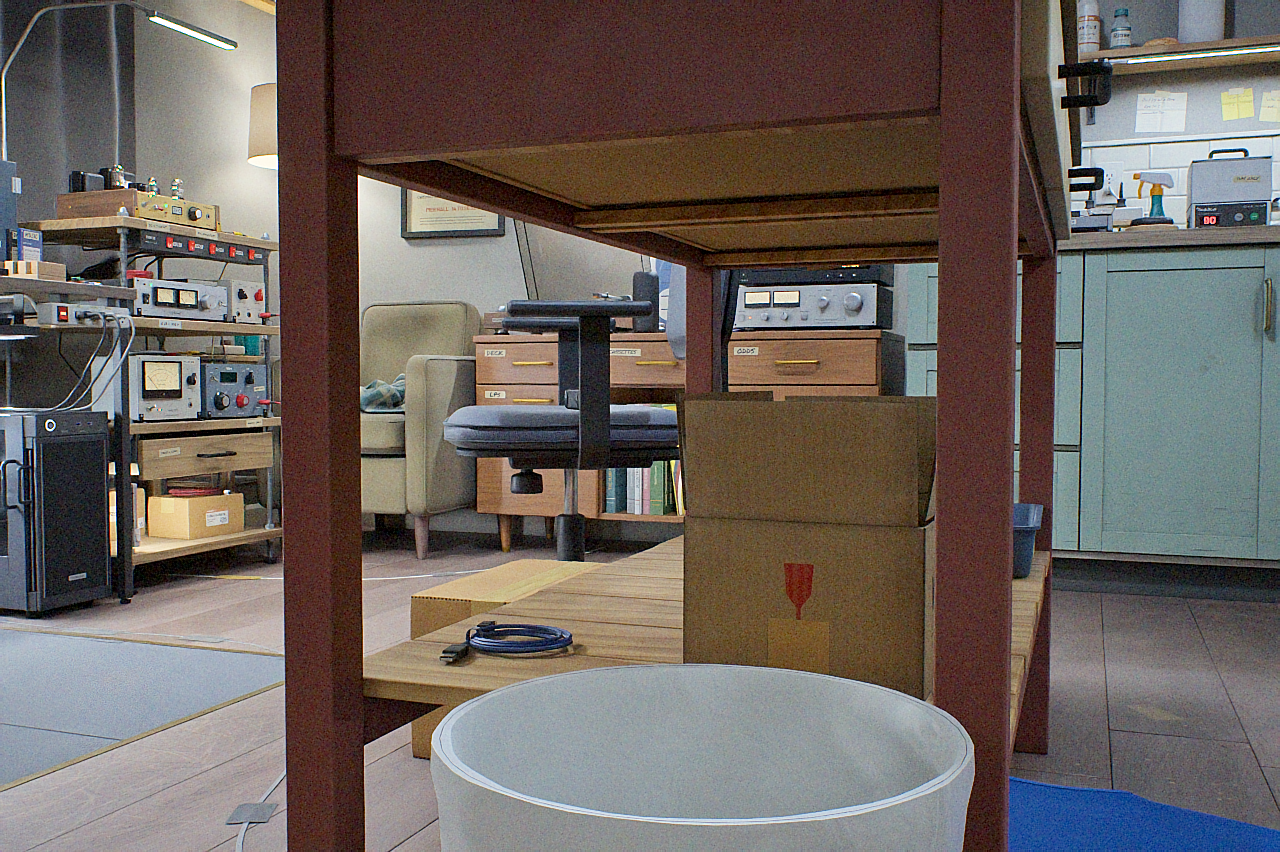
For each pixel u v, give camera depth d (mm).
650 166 1091
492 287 4074
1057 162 1054
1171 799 1509
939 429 746
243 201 4120
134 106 3589
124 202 2922
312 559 918
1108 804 1484
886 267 3324
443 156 929
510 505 3572
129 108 3578
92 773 1605
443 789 557
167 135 3776
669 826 481
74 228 2912
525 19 845
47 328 2973
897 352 3451
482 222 4068
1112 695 2002
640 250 1572
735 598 930
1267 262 2738
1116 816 1442
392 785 1558
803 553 908
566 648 1064
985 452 736
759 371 3281
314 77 898
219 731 1797
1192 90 3282
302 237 908
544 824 500
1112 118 3357
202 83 3921
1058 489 2922
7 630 2517
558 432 2070
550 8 838
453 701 935
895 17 754
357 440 944
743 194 1256
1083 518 2904
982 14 726
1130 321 2851
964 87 731
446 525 4167
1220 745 1732
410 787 1550
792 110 780
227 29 4029
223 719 1860
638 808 732
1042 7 755
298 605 924
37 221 2953
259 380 3365
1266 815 1454
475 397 3662
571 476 2301
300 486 919
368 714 986
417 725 1663
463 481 3603
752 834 480
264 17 4208
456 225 4104
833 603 900
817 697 713
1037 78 760
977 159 730
